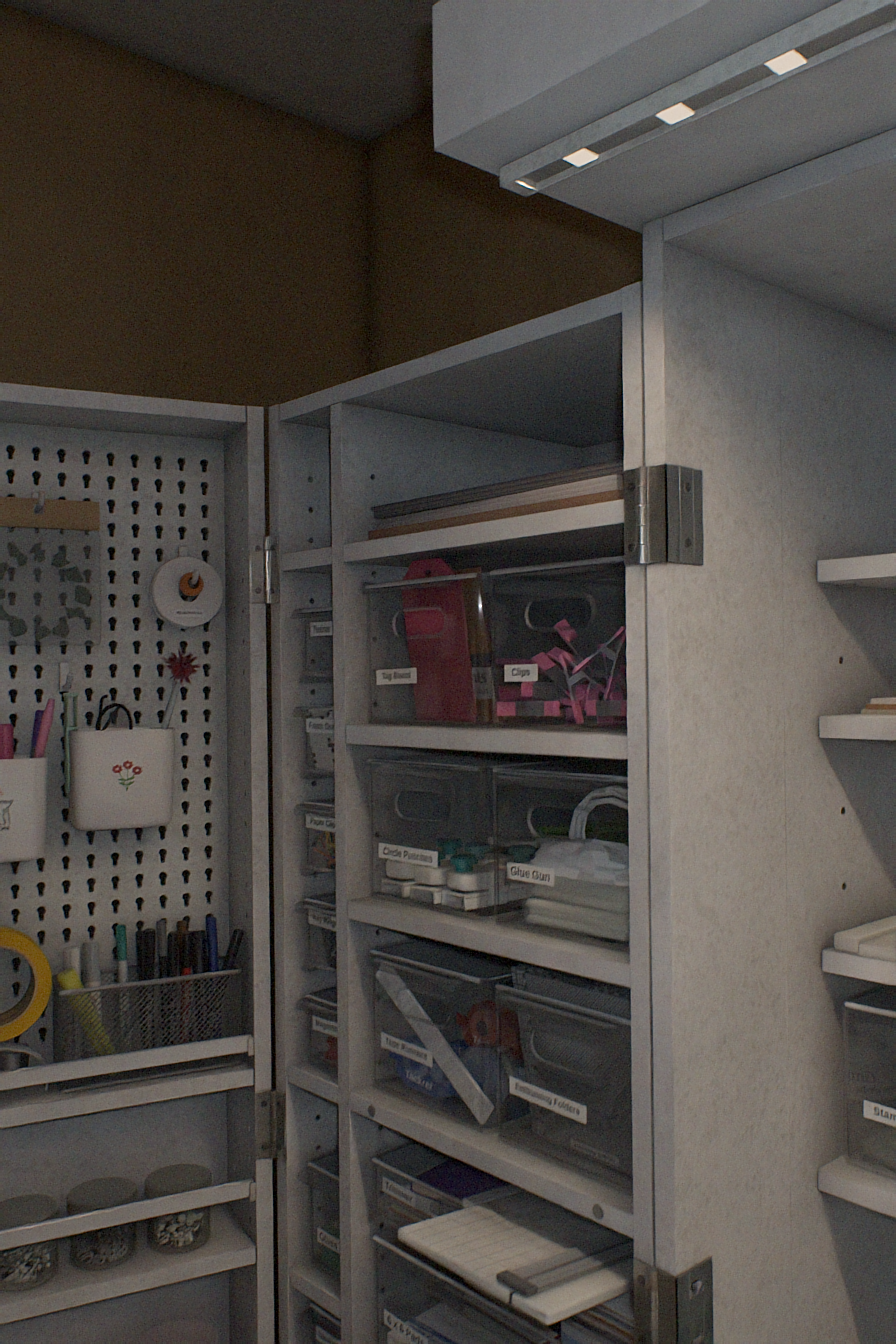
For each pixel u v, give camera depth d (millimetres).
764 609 885
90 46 1640
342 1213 1099
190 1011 1161
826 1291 936
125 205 1673
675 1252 802
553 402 1104
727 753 850
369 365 1974
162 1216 1191
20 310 1568
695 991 821
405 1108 1045
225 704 1257
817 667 937
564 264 1634
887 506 1020
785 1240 896
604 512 848
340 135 1939
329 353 1918
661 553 804
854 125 674
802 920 918
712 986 835
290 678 1176
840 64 607
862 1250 976
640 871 822
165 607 1201
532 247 1681
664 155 710
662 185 753
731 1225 847
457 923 979
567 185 752
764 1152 878
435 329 1844
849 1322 960
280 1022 1173
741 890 861
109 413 1127
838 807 957
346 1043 1092
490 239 1748
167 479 1231
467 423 1190
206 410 1157
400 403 1101
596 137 664
